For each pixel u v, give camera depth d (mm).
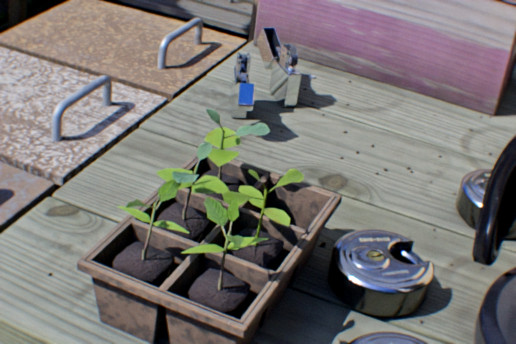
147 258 493
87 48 984
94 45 994
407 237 577
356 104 808
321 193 568
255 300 464
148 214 533
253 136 728
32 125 812
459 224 647
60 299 517
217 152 546
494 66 800
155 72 947
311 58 880
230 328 446
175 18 3002
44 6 2983
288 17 870
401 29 824
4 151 765
